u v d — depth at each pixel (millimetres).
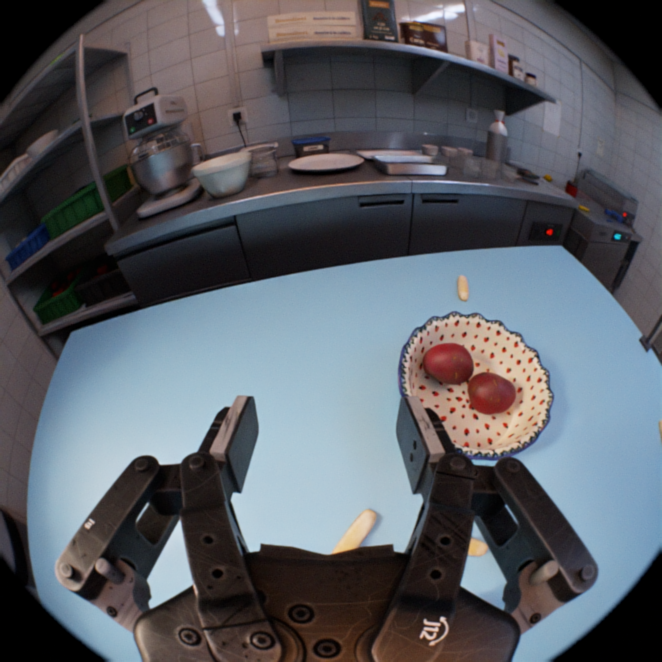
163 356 545
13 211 599
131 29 329
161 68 603
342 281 678
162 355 547
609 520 188
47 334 1014
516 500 52
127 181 853
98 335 612
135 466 61
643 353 412
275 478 367
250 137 1005
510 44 589
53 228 658
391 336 545
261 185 769
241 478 86
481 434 374
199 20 460
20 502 399
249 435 102
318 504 337
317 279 690
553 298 598
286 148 1071
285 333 569
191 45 564
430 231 896
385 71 837
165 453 390
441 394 434
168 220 669
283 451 398
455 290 633
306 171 793
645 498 160
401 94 934
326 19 461
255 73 773
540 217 895
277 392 473
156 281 821
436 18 560
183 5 344
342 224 828
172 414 445
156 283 827
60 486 297
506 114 974
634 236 1018
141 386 489
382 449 390
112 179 737
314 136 1050
